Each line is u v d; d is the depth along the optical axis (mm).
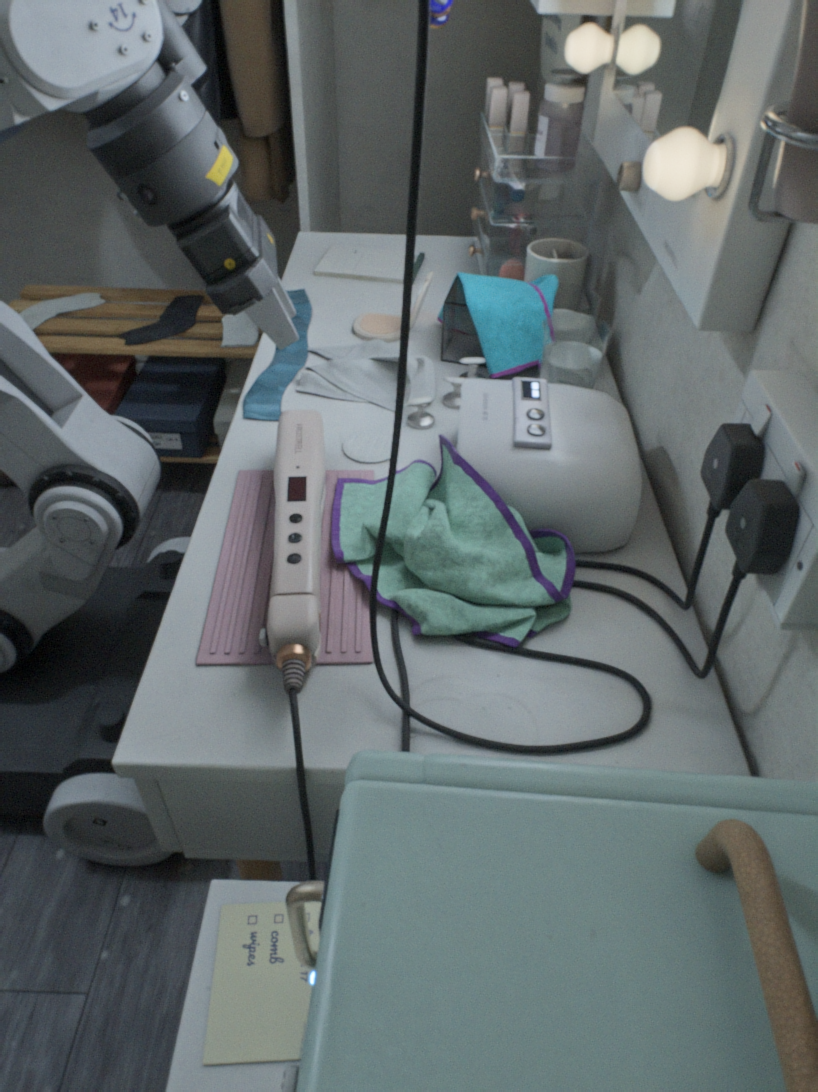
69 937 1157
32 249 2027
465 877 265
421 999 236
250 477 763
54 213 1964
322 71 1527
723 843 248
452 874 266
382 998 236
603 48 836
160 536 1833
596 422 701
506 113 1088
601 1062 225
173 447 1823
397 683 583
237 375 1920
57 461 998
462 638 612
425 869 267
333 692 576
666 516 765
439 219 1952
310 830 571
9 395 930
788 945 216
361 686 580
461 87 1757
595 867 268
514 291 913
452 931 251
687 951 248
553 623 632
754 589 565
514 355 900
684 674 596
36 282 2086
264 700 569
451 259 1196
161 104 536
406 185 1900
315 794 567
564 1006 236
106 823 1166
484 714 564
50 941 1152
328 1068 222
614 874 267
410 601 619
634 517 691
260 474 766
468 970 243
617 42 831
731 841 243
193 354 1661
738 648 589
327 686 580
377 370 900
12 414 951
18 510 1893
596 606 648
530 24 1674
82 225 1982
